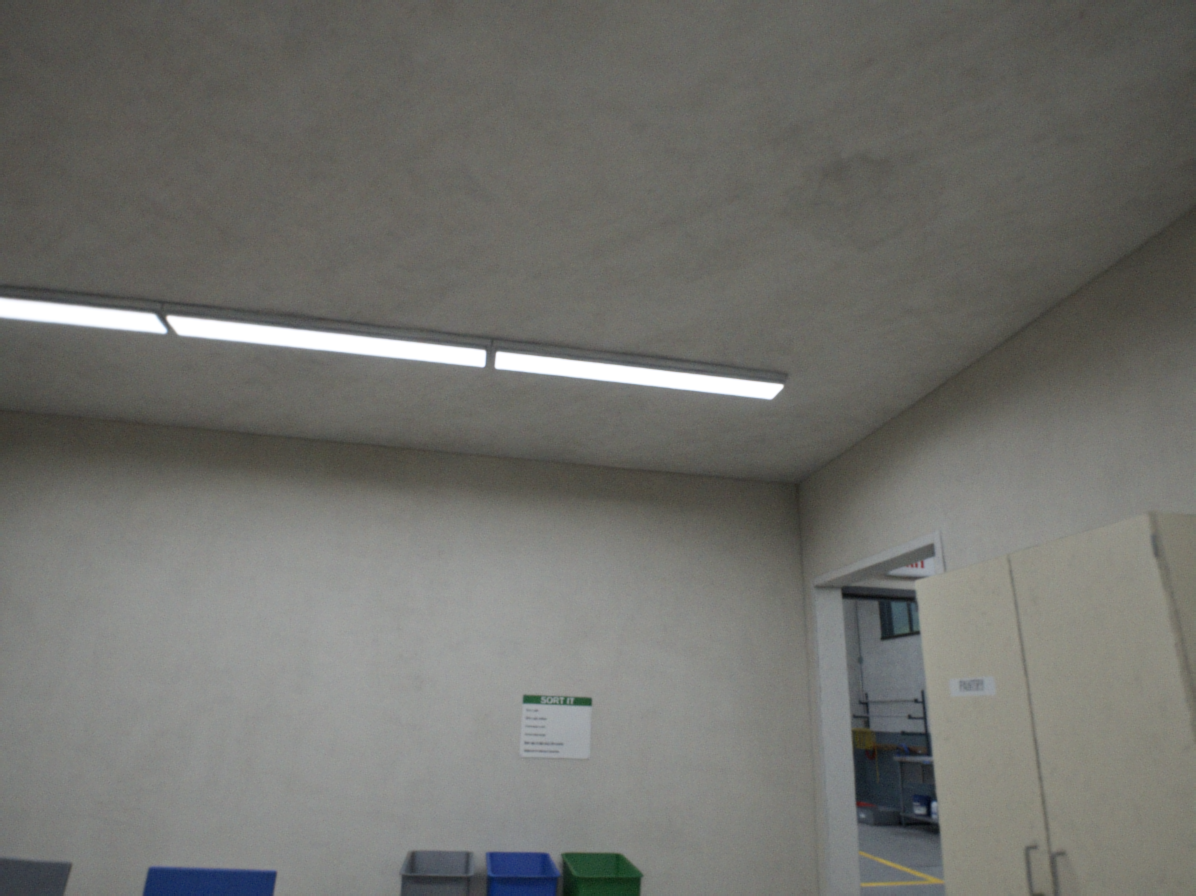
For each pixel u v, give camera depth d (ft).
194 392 10.824
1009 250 6.836
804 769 12.143
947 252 6.920
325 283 7.857
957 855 6.447
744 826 11.649
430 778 11.073
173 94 5.364
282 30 4.822
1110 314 6.946
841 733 11.998
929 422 9.873
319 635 11.506
